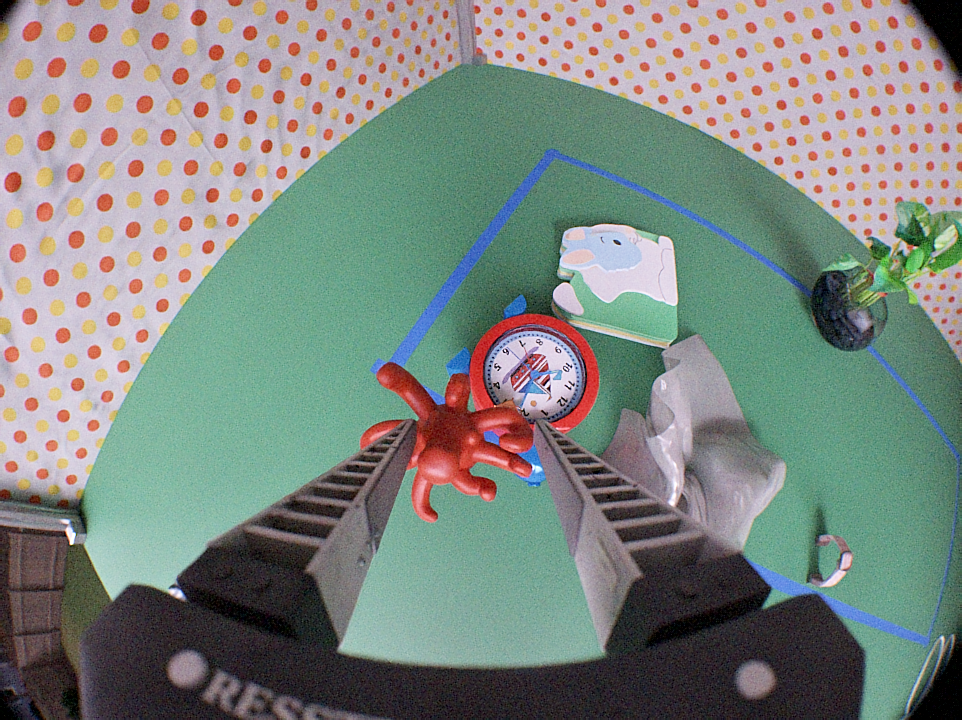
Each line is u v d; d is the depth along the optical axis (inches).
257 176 15.91
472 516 10.73
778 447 10.27
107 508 11.02
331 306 14.36
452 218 15.81
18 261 5.45
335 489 3.46
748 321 12.60
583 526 3.18
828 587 7.14
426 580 9.95
